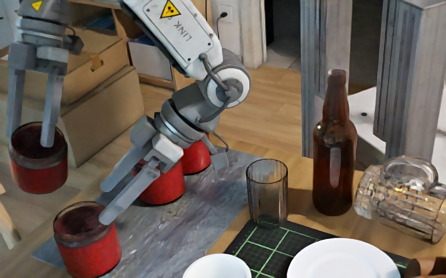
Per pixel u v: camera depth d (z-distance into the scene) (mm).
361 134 1318
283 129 2504
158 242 857
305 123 1303
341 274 776
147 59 2846
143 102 2625
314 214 895
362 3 3797
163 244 853
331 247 812
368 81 2846
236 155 1043
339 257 802
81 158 2334
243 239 852
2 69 2278
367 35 3337
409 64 909
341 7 1087
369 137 1305
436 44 897
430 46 892
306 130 1311
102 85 2373
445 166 1196
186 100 714
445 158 1221
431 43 889
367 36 3325
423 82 928
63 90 2192
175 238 862
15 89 822
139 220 902
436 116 995
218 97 698
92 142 2371
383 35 944
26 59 774
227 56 706
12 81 822
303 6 1139
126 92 2495
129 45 2853
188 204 930
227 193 949
